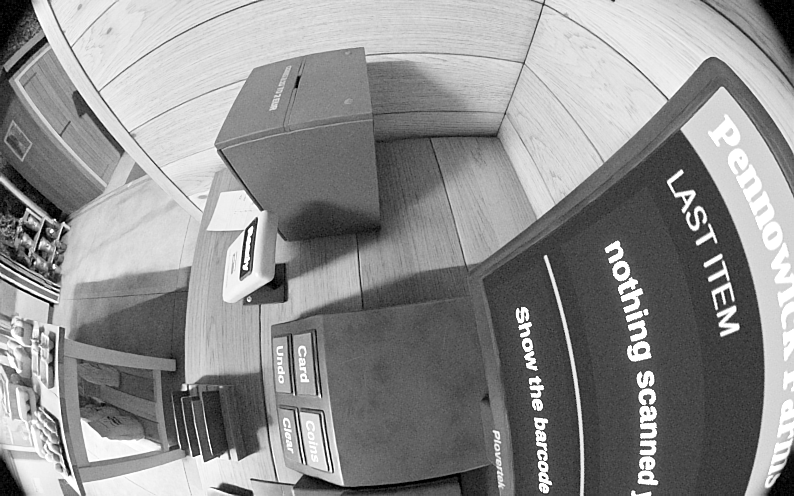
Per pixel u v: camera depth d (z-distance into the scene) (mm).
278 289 338
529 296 123
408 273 355
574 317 94
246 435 254
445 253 368
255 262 217
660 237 55
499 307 147
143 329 1095
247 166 215
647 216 60
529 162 389
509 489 113
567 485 72
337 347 238
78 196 1432
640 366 58
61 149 831
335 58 236
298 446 213
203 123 335
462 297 261
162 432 736
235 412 260
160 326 1118
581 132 251
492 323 154
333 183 266
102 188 1590
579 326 91
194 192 486
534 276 120
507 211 400
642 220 62
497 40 283
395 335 244
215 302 330
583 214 90
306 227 340
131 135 279
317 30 250
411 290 345
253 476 227
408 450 197
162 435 725
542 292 114
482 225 388
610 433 62
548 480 85
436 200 405
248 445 248
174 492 665
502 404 139
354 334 244
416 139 463
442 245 373
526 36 270
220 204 399
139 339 1064
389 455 195
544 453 94
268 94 207
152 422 719
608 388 70
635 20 98
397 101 391
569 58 220
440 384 225
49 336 288
